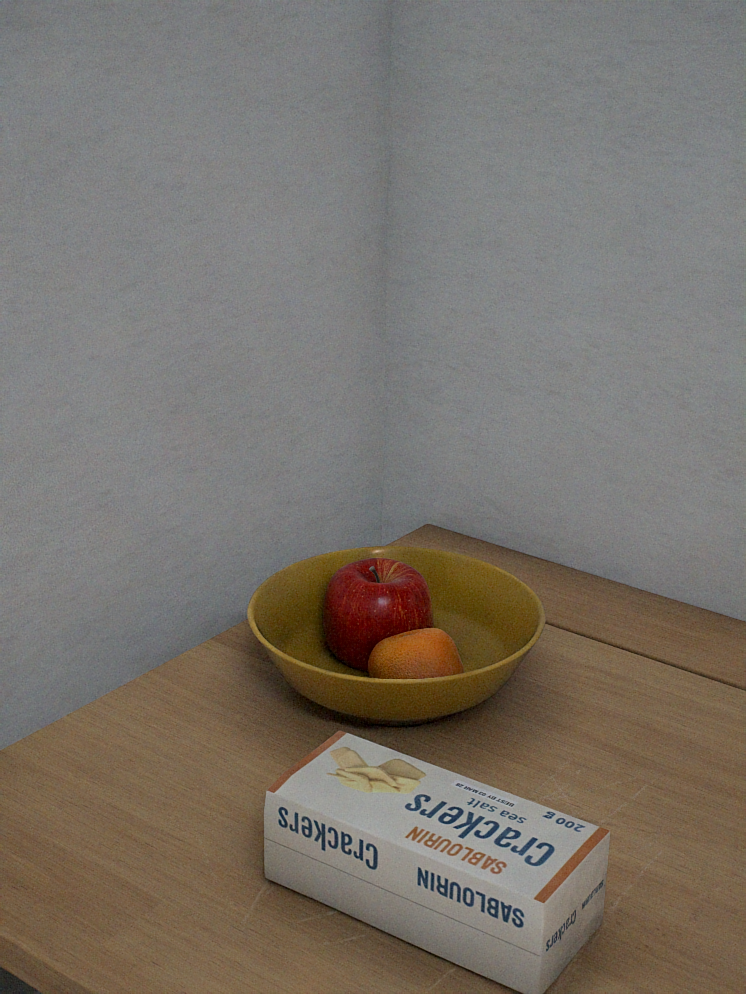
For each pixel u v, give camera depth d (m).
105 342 0.894
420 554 0.976
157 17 0.865
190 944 0.690
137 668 0.989
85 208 0.856
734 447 0.974
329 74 1.000
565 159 0.988
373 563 0.929
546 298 1.028
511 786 0.815
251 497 1.042
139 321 0.913
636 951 0.690
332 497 1.120
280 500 1.069
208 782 0.814
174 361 0.946
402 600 0.894
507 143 1.011
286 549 1.089
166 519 0.976
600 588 1.046
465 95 1.020
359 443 1.131
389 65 1.049
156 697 0.898
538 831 0.683
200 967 0.676
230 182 0.948
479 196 1.037
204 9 0.893
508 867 0.658
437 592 0.969
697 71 0.915
